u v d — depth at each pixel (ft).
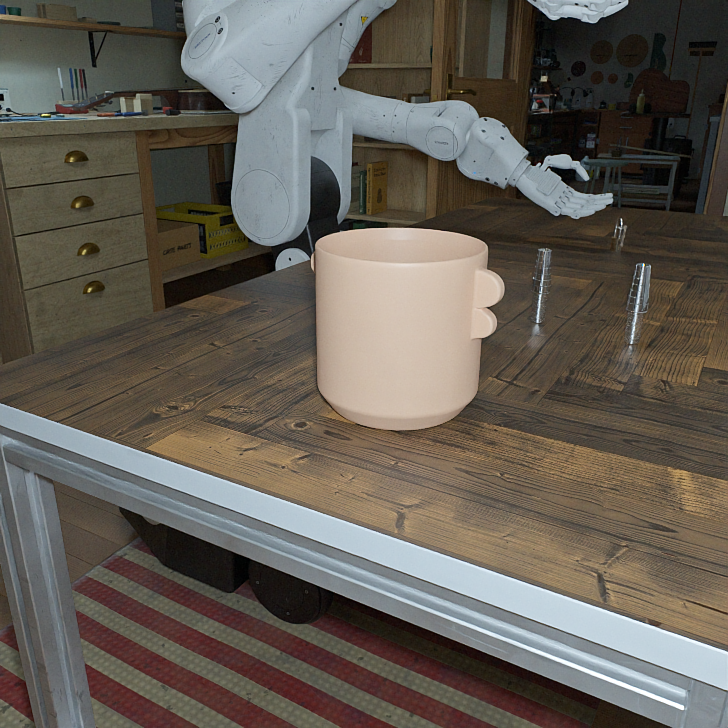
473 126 4.241
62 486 6.184
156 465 1.867
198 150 12.834
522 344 2.704
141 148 8.889
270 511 1.700
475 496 1.687
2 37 9.309
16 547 2.464
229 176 13.502
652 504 1.661
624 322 2.974
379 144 10.657
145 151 8.955
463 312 1.877
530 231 4.895
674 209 21.220
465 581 1.466
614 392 2.279
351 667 4.249
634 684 1.391
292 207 4.126
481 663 4.288
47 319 8.161
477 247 2.052
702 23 27.106
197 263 10.560
